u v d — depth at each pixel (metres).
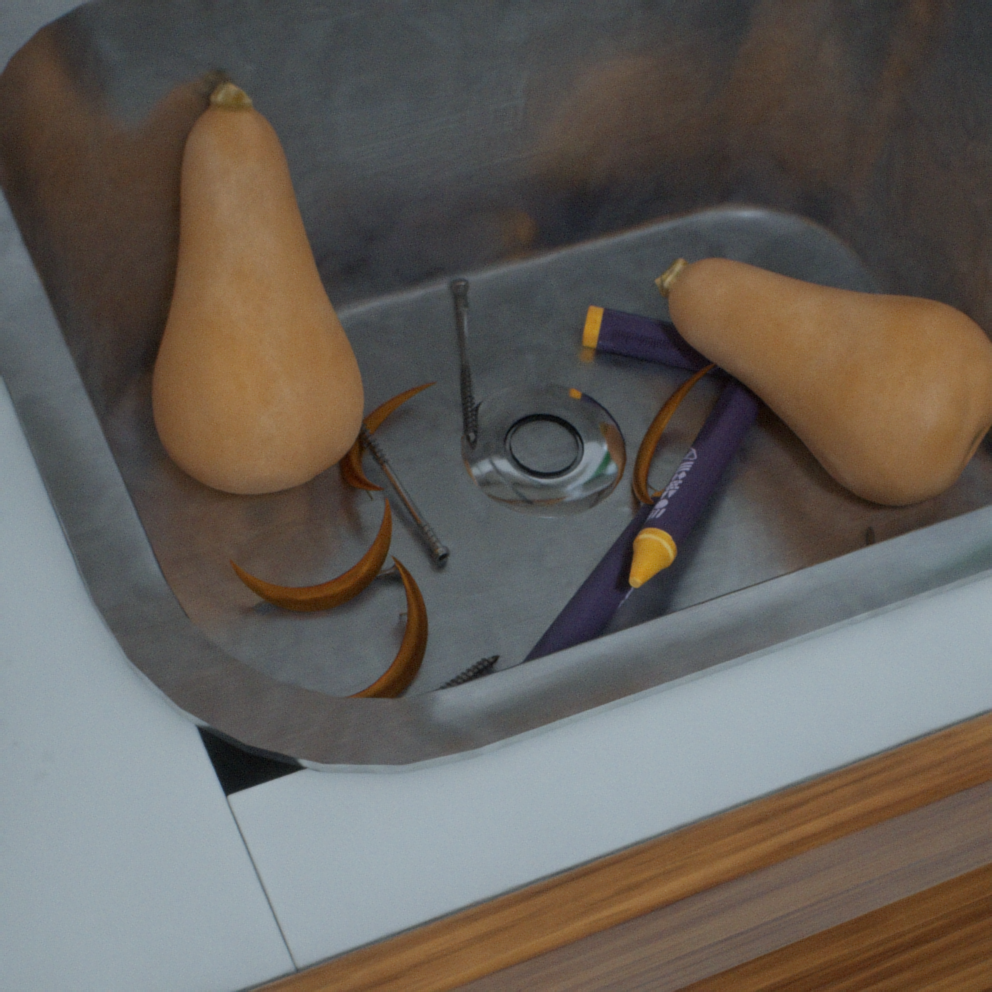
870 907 0.569
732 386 0.684
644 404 0.695
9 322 0.497
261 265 0.598
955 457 0.648
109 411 0.660
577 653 0.472
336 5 0.592
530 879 0.447
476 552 0.657
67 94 0.569
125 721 0.453
